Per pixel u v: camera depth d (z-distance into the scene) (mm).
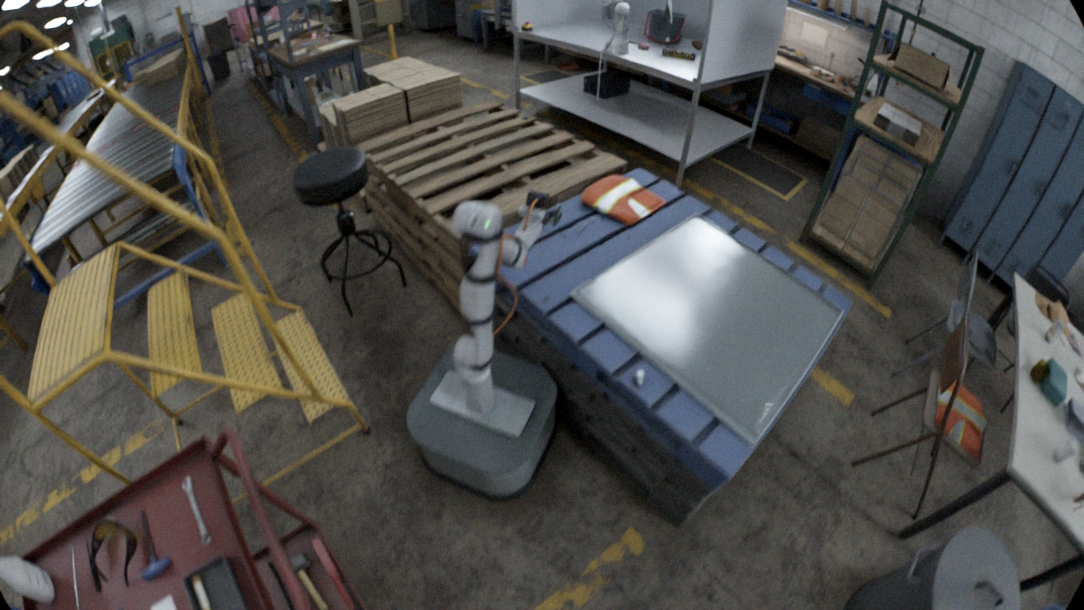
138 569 561
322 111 2954
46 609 389
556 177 2021
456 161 2141
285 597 1065
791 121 3523
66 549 523
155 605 518
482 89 4483
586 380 1418
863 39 2709
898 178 2534
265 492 987
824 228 2556
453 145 2272
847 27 2605
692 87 2454
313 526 1272
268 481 1441
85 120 4218
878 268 2210
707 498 1386
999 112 1897
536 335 1549
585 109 3483
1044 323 1138
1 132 4923
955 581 663
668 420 1155
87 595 469
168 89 3390
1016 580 586
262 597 572
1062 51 1187
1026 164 1723
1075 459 666
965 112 2243
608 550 1395
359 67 3369
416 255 2257
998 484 814
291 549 1200
